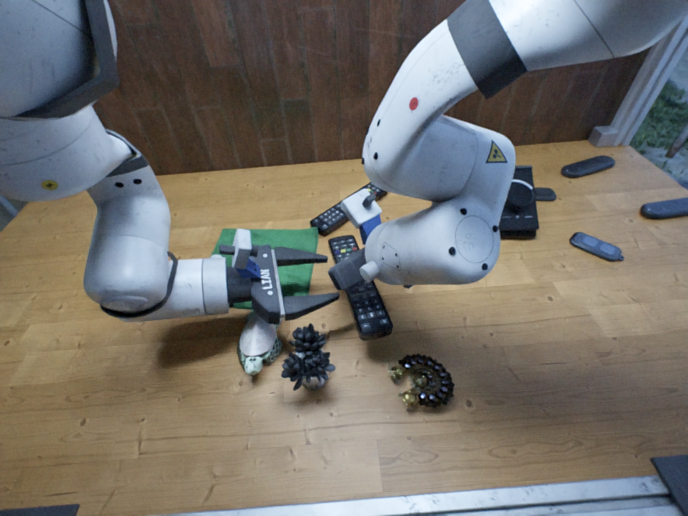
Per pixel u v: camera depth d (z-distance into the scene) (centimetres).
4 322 57.1
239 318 54.9
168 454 41.7
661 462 34.3
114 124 76.3
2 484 40.5
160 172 85.5
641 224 64.2
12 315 58.0
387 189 30.1
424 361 48.0
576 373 45.6
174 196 79.5
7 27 12.3
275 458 40.7
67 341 53.8
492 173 29.4
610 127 82.4
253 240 66.8
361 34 66.6
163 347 52.0
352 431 42.3
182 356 50.8
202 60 68.2
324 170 83.4
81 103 15.9
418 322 52.4
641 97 74.7
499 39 19.8
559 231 64.2
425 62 23.0
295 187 79.1
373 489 38.0
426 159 27.4
